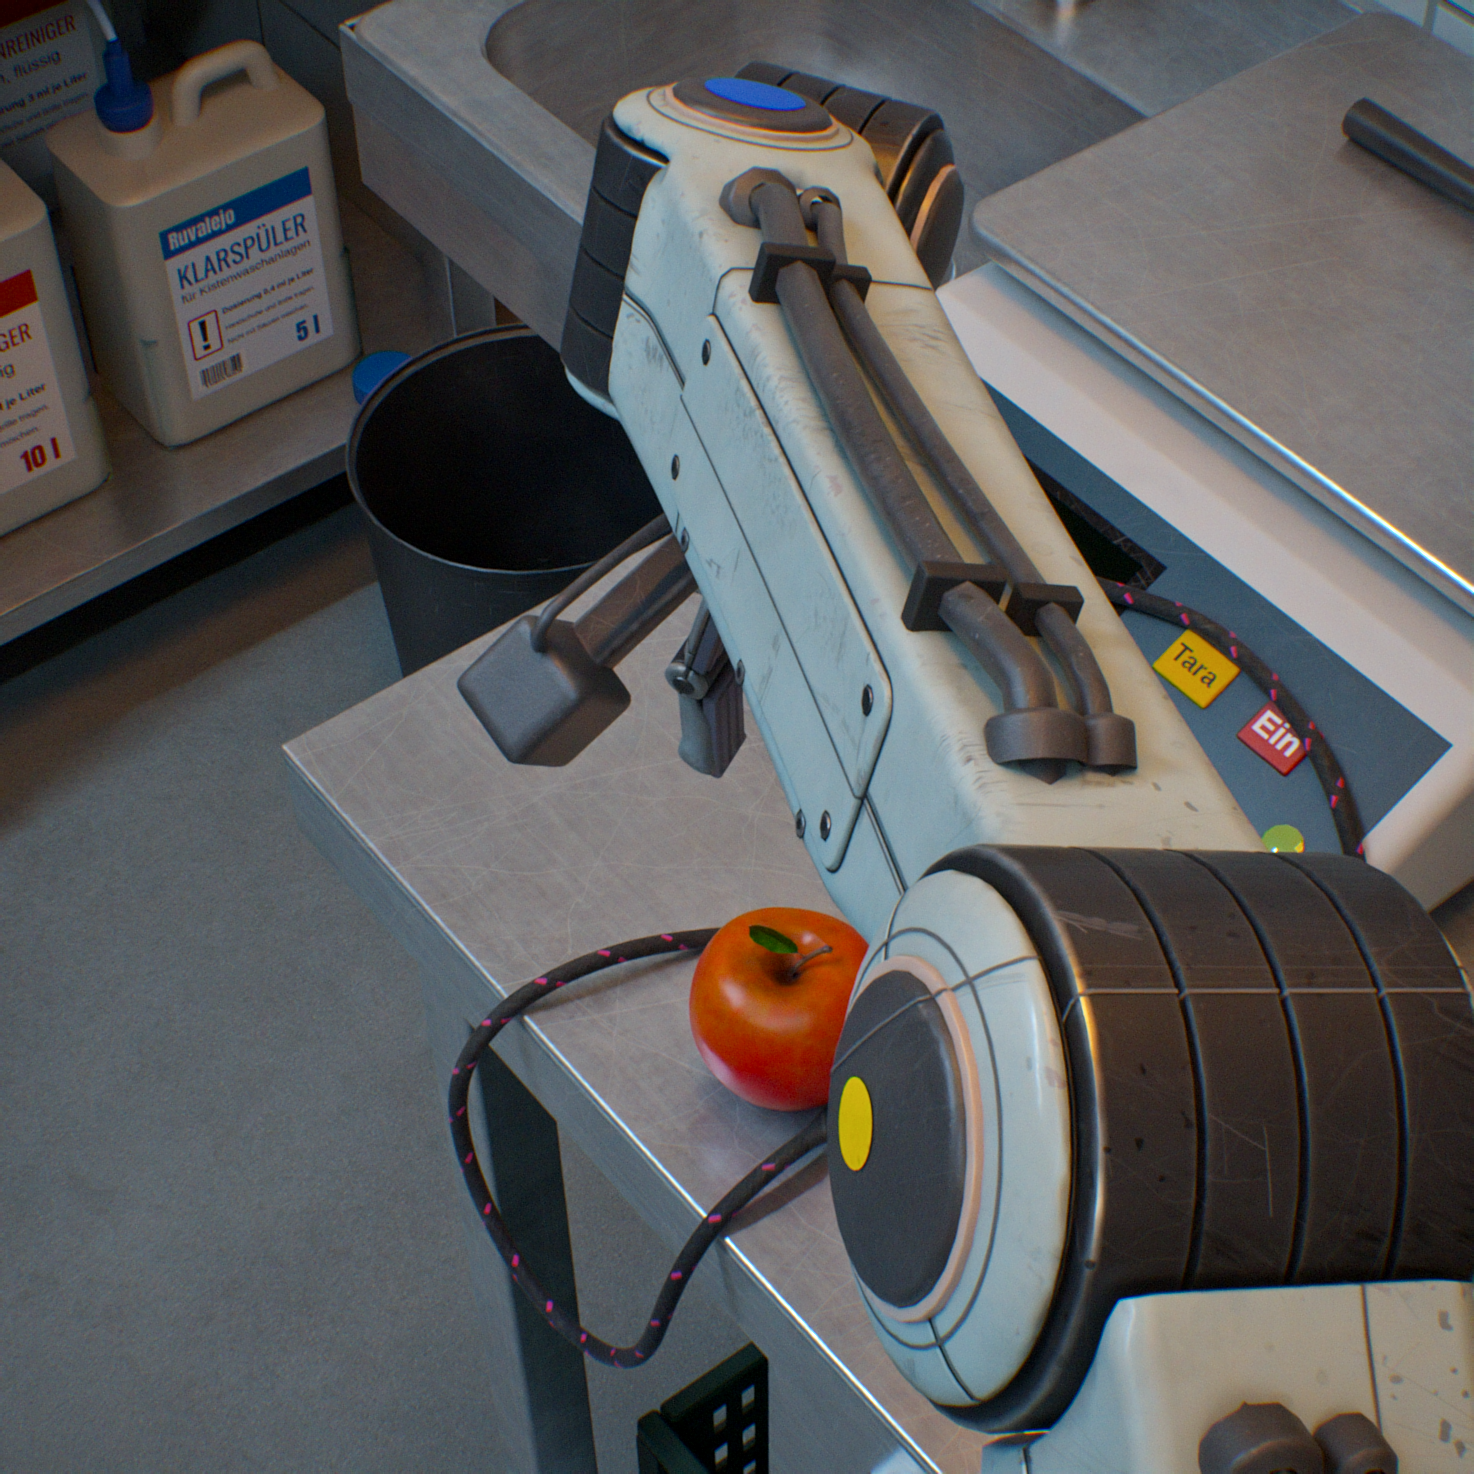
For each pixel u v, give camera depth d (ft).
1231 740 2.744
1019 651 1.102
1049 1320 0.934
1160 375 2.915
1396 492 2.758
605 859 2.927
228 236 6.573
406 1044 6.360
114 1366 5.778
